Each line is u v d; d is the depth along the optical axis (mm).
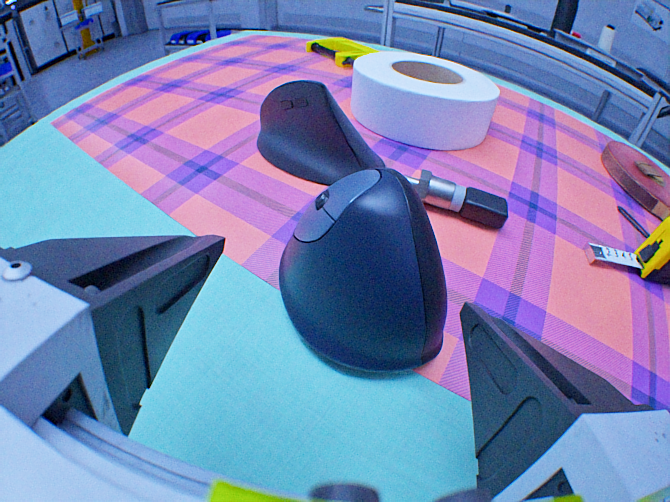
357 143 213
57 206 212
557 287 168
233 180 227
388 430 119
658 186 233
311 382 133
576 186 247
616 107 2497
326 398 129
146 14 6200
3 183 247
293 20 4412
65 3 5130
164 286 61
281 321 153
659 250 153
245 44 558
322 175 221
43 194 225
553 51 493
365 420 122
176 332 71
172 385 127
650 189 225
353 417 123
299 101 201
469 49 3291
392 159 251
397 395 130
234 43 573
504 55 3078
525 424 53
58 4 4956
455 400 127
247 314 155
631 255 178
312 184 225
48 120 368
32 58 5382
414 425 120
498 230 199
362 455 112
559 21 634
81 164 256
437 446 113
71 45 6181
